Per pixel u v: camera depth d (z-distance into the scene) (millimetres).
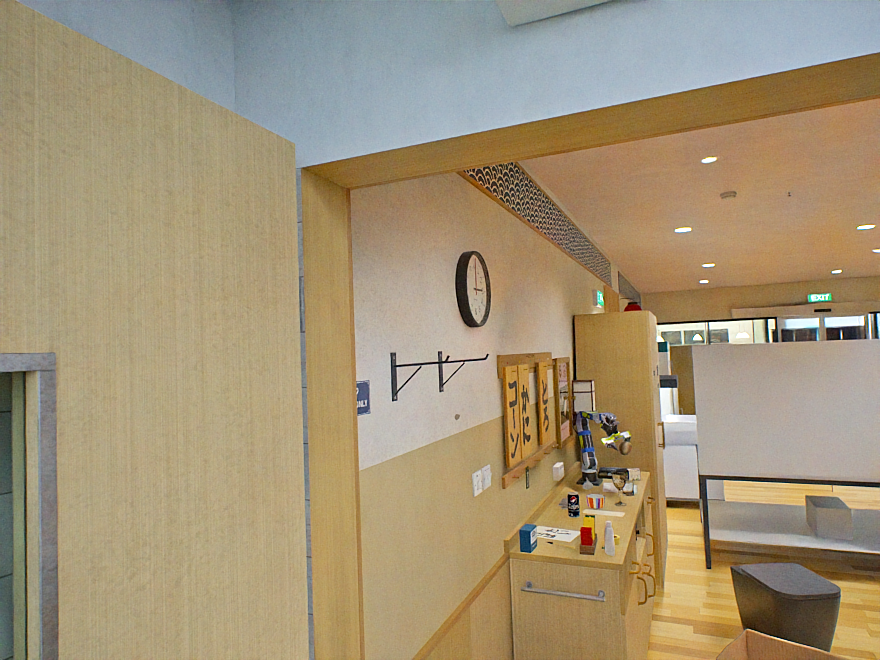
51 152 603
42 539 572
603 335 4116
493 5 898
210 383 787
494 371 2500
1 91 561
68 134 621
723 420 4400
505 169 2793
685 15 786
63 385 602
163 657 696
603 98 828
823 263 7967
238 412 833
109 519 641
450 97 924
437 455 1897
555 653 2389
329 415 1083
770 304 10540
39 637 567
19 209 571
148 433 693
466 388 2175
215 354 798
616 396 4071
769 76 751
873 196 4280
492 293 2530
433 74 937
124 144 683
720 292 10876
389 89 970
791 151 3190
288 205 964
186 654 727
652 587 3662
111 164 666
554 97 856
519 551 2479
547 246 3618
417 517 1738
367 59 989
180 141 760
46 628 571
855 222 5219
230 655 795
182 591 727
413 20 955
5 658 694
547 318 3513
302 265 1034
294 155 986
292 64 1053
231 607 801
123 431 663
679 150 3104
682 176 3587
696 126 915
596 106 831
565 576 2380
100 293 645
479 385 2312
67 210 615
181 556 728
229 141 844
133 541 667
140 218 698
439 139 930
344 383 1136
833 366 4130
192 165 777
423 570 1757
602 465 4098
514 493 2683
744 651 2852
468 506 2132
